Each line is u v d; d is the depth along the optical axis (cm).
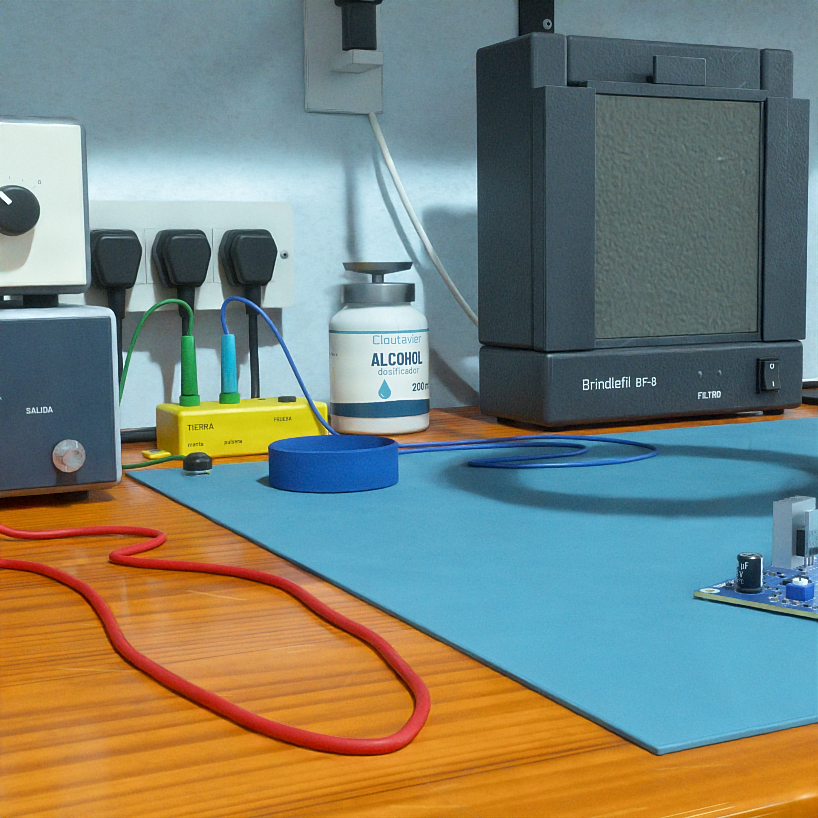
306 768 29.3
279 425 78.1
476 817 26.6
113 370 62.2
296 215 96.5
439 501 60.8
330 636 39.7
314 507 59.7
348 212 98.2
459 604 42.4
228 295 92.2
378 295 85.5
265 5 94.1
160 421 79.0
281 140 95.5
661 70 87.3
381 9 97.4
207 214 91.0
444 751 30.3
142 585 46.4
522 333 87.4
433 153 100.8
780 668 35.3
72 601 44.3
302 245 96.9
